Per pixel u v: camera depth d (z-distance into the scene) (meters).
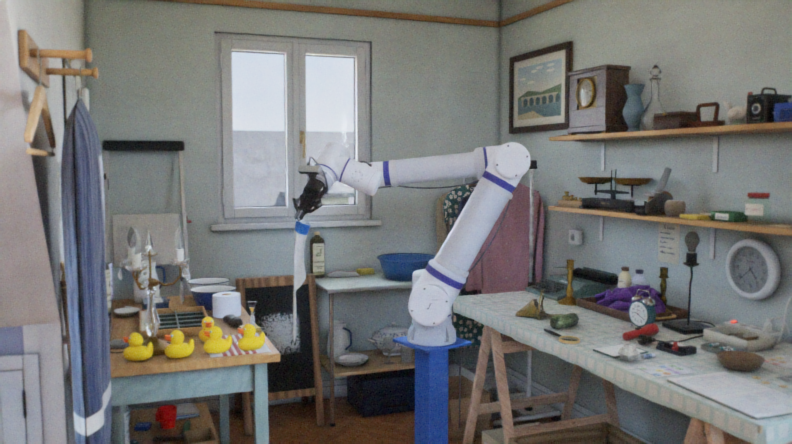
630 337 2.485
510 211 3.818
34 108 1.309
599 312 2.963
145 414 3.202
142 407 3.722
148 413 3.216
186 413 3.149
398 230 4.189
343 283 3.748
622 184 3.060
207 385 2.281
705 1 2.780
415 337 2.760
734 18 2.648
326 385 4.087
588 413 3.586
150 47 3.601
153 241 3.519
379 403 3.811
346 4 3.966
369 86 4.092
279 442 3.437
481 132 4.344
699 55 2.822
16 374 1.951
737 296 2.680
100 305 1.650
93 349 1.533
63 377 2.013
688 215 2.664
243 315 2.897
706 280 2.827
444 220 4.022
